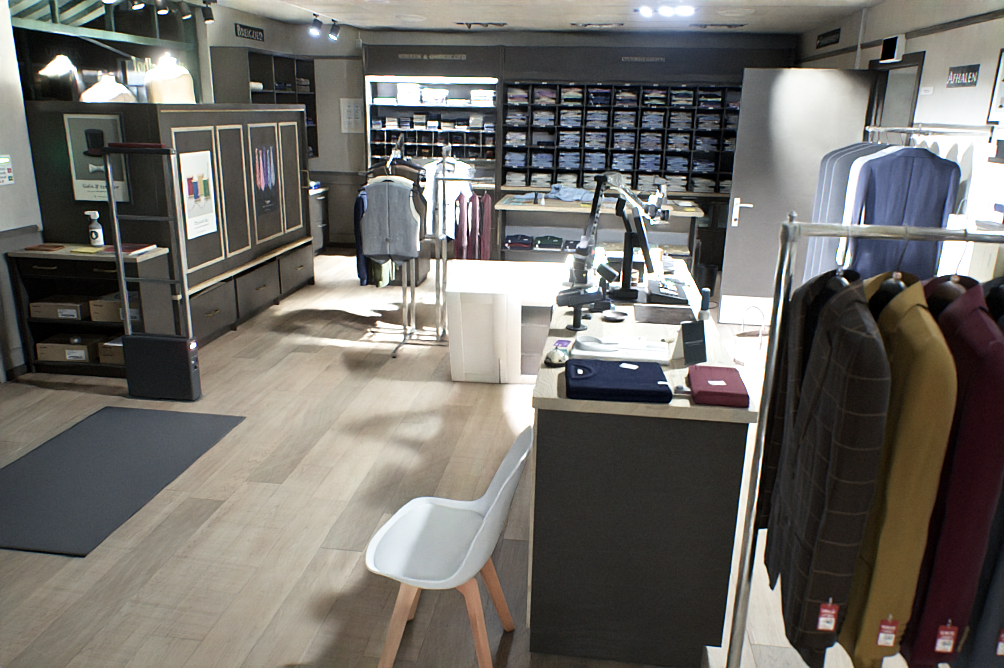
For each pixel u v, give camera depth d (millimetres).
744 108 6262
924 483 1366
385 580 3058
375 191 5317
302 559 3187
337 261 9153
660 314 3352
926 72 5024
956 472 1373
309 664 2593
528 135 8917
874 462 1378
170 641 2691
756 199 6447
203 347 5884
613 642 2616
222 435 4324
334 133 9601
